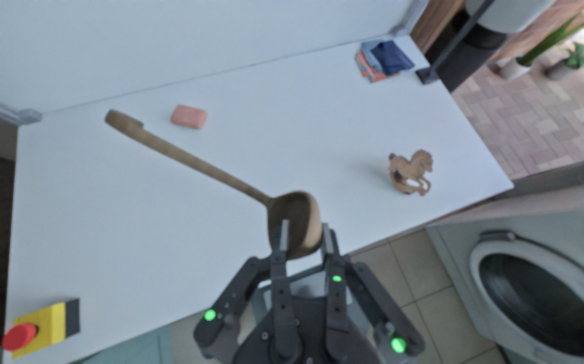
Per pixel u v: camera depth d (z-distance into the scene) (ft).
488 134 4.917
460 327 3.600
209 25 1.669
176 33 1.641
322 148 1.883
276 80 2.108
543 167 4.700
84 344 1.348
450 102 2.118
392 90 2.134
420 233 4.091
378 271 3.832
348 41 2.303
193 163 0.817
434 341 3.516
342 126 1.968
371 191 1.772
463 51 2.676
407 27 2.283
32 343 1.198
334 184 1.778
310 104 2.032
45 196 1.637
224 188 1.723
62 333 1.264
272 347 0.356
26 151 1.749
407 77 2.199
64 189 1.662
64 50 1.495
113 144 1.804
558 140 4.954
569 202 2.236
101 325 1.385
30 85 1.629
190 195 1.692
